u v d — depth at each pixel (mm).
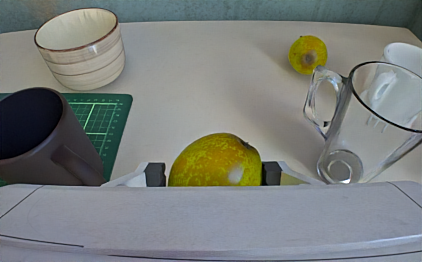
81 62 286
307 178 125
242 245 69
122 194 94
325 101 343
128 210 85
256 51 414
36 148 162
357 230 73
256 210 85
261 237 72
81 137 207
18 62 381
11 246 67
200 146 140
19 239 67
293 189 98
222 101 336
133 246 68
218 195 94
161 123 308
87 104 320
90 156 224
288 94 349
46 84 347
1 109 193
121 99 328
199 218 81
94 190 97
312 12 549
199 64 386
